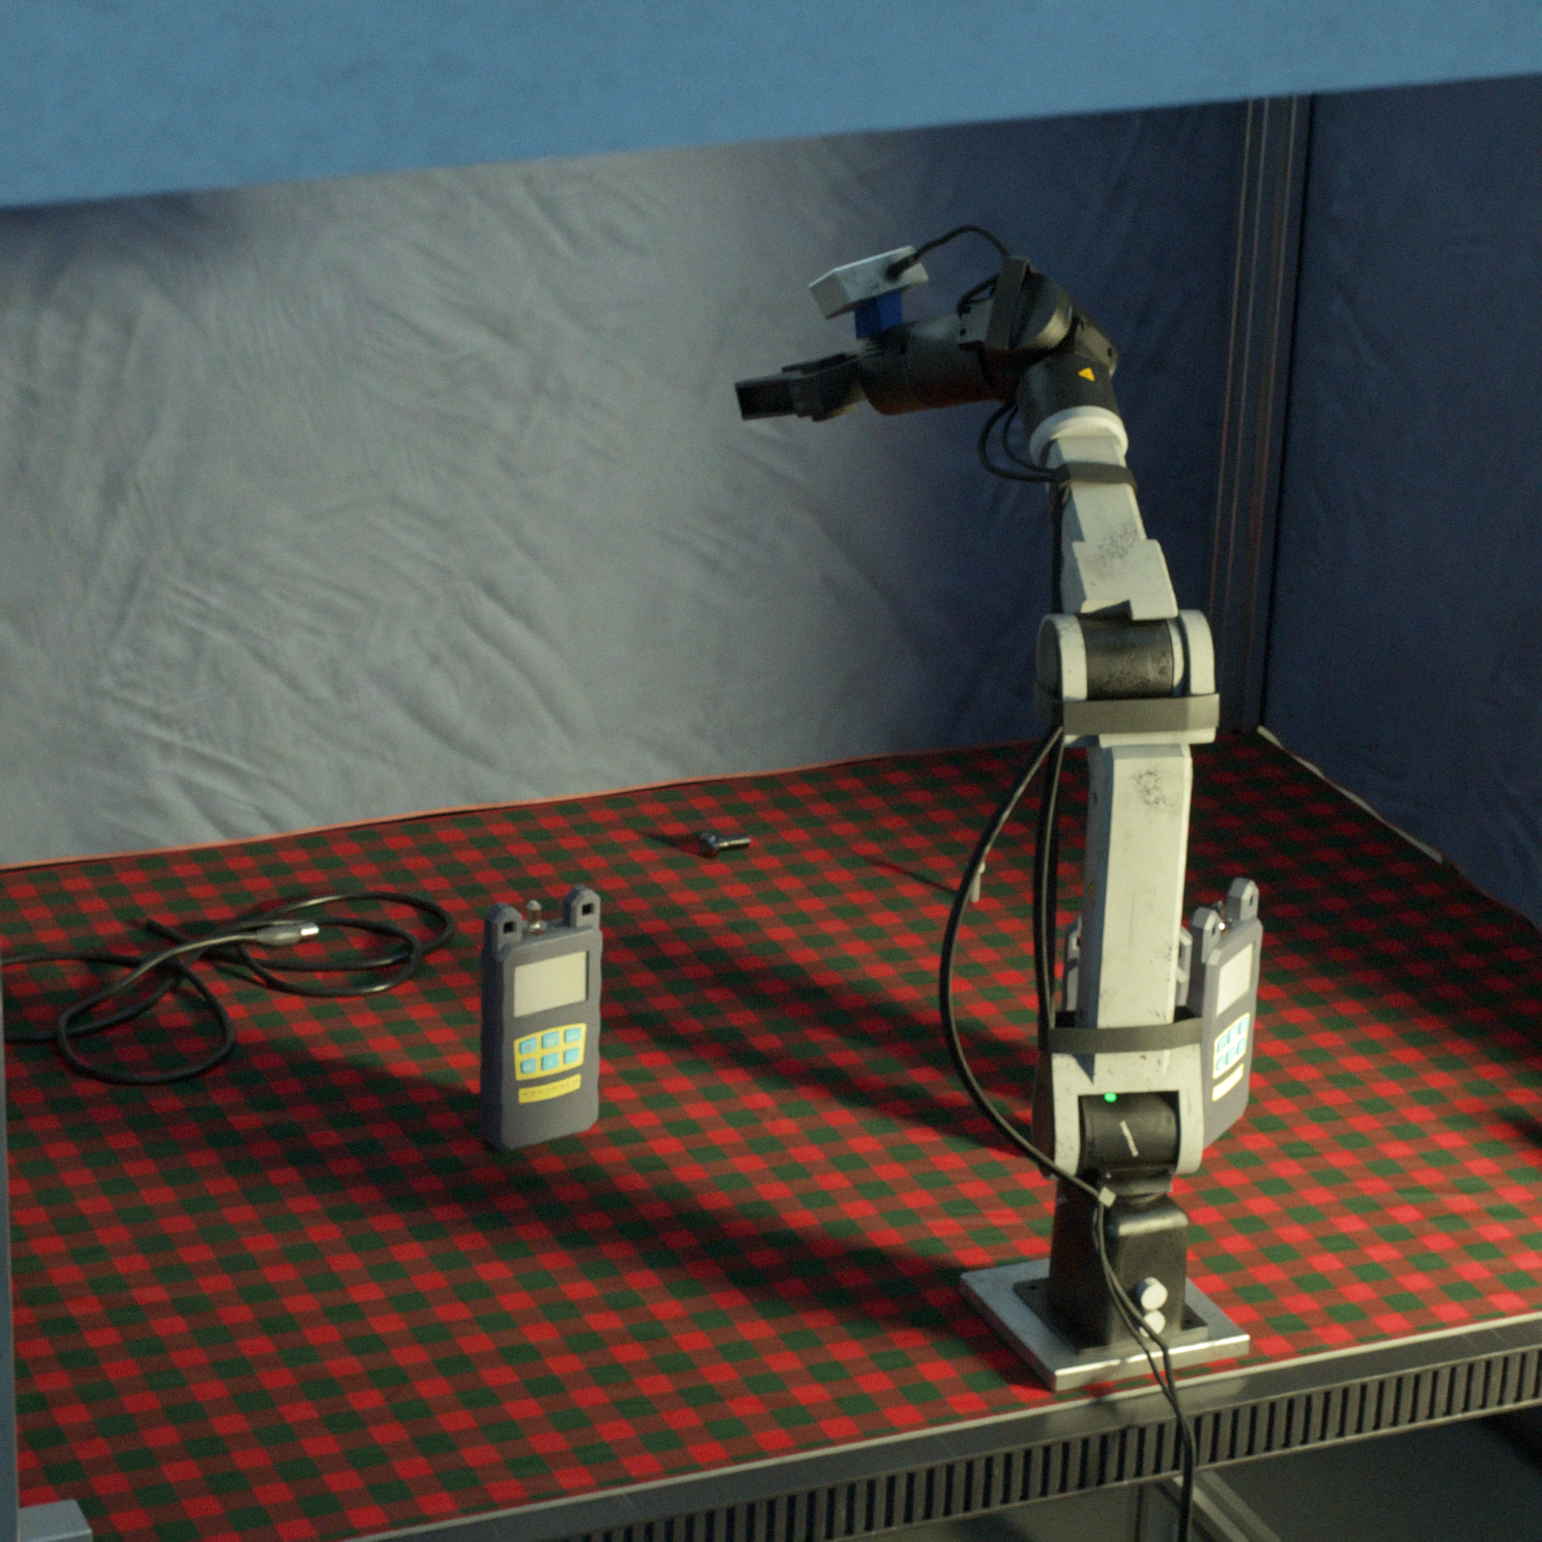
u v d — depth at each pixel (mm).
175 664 3364
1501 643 3372
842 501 3541
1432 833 3511
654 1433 2658
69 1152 2959
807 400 2851
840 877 3421
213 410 3300
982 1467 2663
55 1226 2865
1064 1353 2735
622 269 3390
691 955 3280
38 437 3260
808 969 3266
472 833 3472
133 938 3271
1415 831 3530
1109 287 3564
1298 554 3637
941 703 3647
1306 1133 3053
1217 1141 3037
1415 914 3398
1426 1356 2784
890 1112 3058
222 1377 2699
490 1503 2580
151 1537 2533
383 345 3338
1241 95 707
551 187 3344
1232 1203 2955
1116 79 695
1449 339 3392
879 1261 2863
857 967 3272
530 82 651
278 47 632
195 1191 2915
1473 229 3344
